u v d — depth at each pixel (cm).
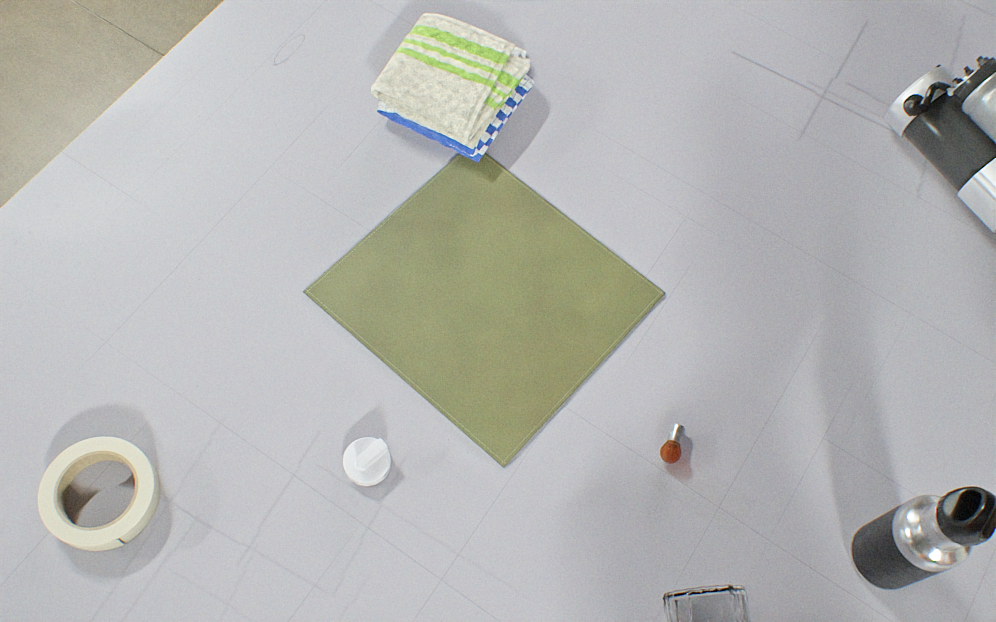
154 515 98.7
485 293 111.3
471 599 97.0
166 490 99.8
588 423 105.7
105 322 107.3
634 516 101.6
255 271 111.0
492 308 110.6
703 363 109.5
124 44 234.8
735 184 120.0
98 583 95.6
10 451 100.6
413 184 117.3
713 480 103.8
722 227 117.3
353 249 112.7
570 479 102.9
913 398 109.2
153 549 97.3
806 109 125.6
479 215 115.7
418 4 129.2
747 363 109.8
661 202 118.3
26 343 105.7
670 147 121.8
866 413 108.1
